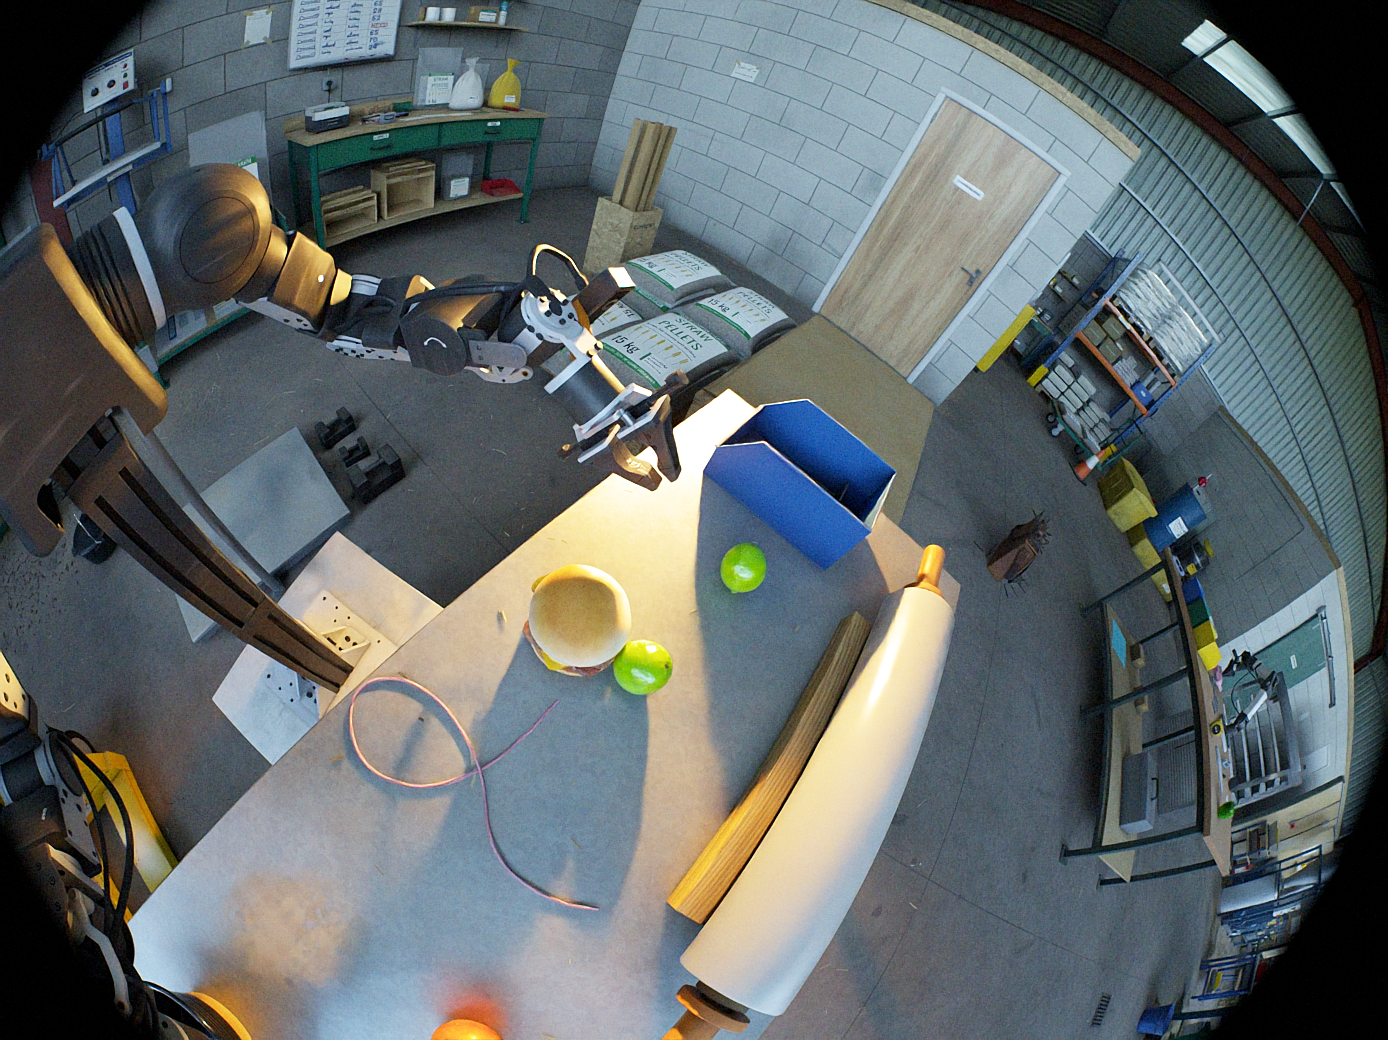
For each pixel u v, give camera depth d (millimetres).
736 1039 222
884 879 1052
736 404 721
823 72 1894
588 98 2652
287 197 1494
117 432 124
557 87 2354
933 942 918
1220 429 3348
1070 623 2183
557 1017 207
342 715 304
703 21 1941
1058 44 2149
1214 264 2522
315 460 1170
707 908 285
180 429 1040
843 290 2957
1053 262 1857
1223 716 938
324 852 227
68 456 87
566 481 1551
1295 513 1557
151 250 92
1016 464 3115
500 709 365
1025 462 3246
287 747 484
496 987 211
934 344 2769
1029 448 3512
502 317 347
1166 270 2712
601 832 329
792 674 480
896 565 635
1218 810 583
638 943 274
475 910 252
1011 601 2044
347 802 263
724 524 570
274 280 209
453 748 330
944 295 2507
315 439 1284
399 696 336
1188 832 635
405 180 1955
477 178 2603
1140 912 989
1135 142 2433
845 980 812
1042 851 1207
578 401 367
